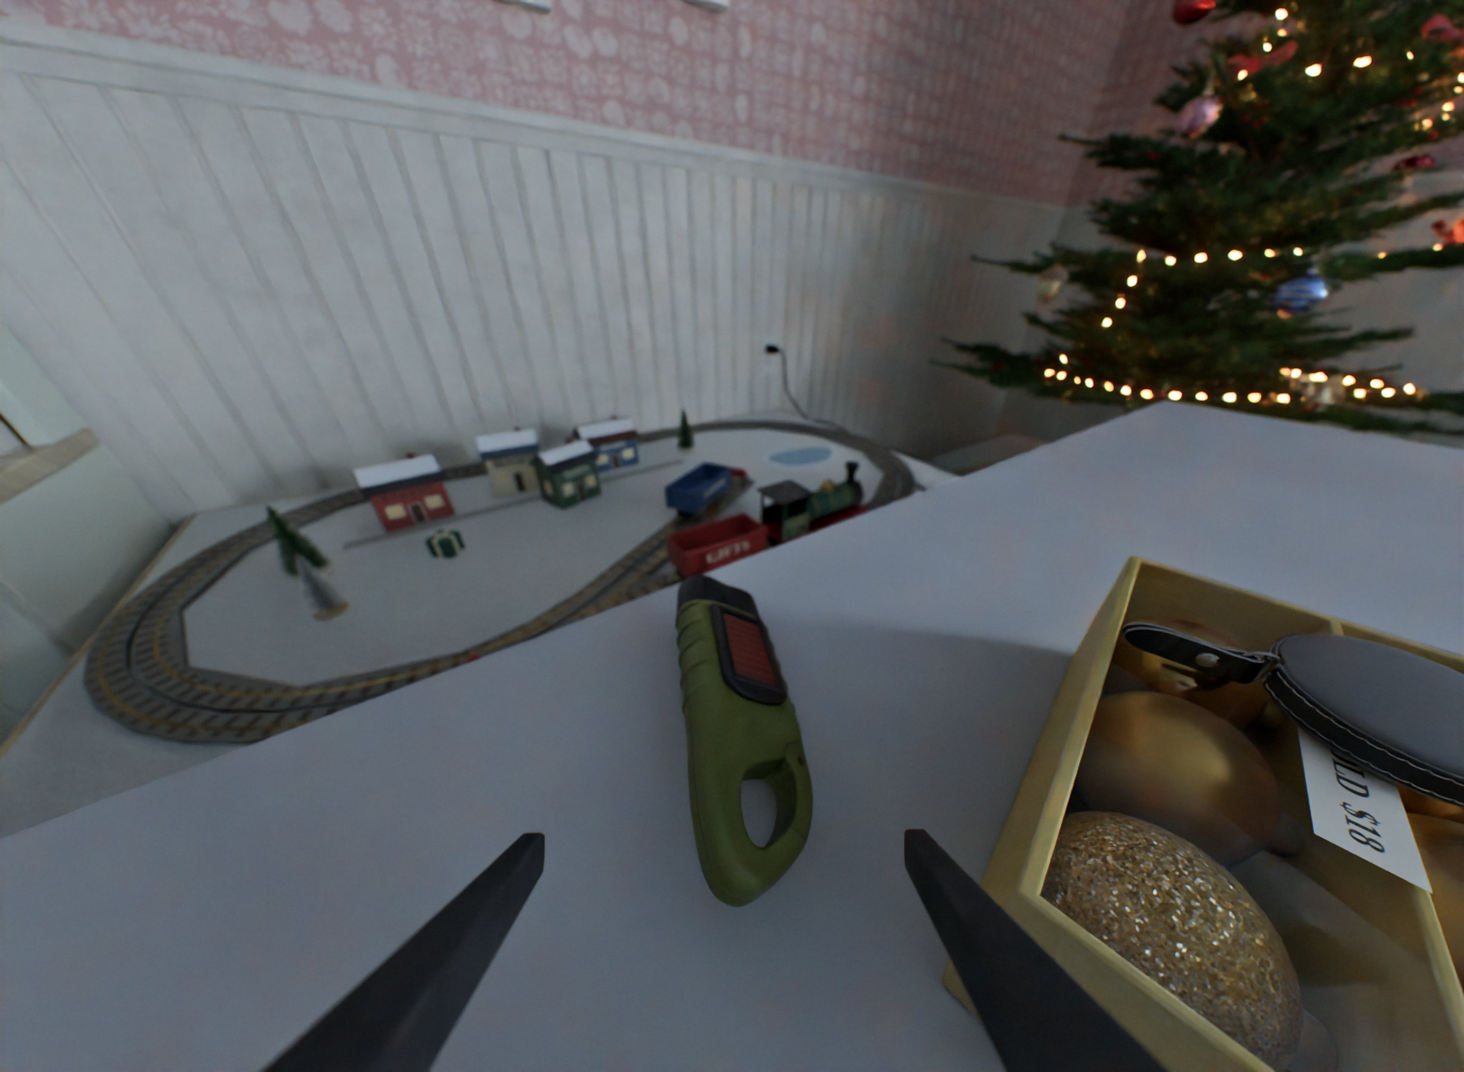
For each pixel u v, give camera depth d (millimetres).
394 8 719
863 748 181
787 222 1259
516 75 830
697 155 1046
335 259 802
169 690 476
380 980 51
